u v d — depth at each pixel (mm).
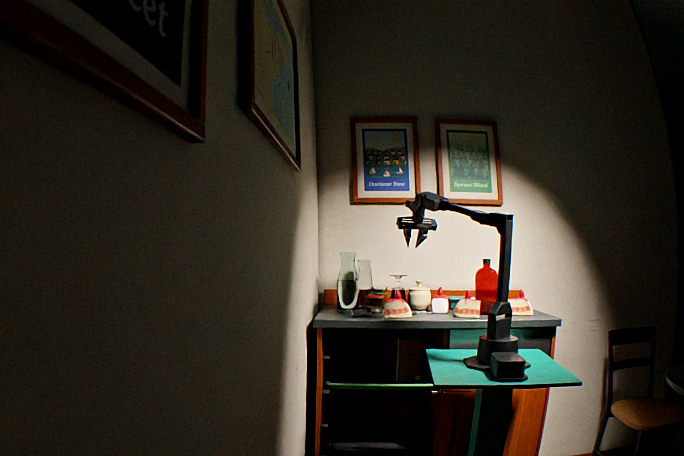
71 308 291
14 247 233
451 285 1895
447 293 1868
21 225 239
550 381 958
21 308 240
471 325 1428
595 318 1725
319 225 2014
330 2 1919
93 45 261
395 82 1886
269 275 953
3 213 222
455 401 1472
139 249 392
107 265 339
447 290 1867
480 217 1172
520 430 1416
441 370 1169
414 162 1887
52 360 268
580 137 1683
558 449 1794
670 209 1556
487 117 1798
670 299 1587
